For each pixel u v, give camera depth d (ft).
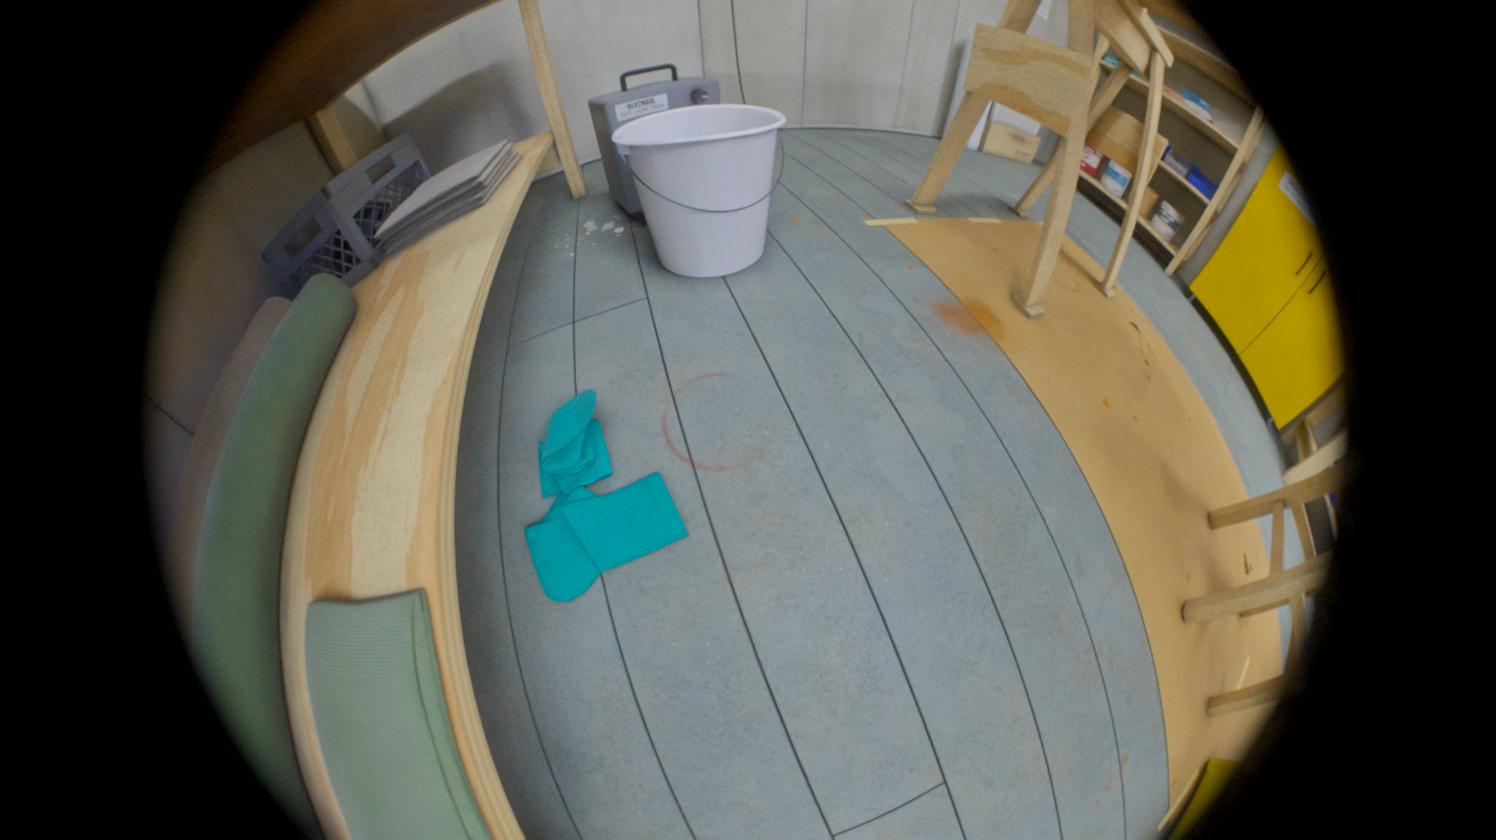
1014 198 2.985
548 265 2.157
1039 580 1.031
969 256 2.121
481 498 1.288
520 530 1.222
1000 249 2.227
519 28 1.596
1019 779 0.597
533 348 1.728
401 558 0.456
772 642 1.026
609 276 2.011
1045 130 3.993
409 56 1.137
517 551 1.177
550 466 1.252
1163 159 1.869
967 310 1.800
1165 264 2.993
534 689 0.902
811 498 1.282
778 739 0.845
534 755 0.756
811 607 1.081
